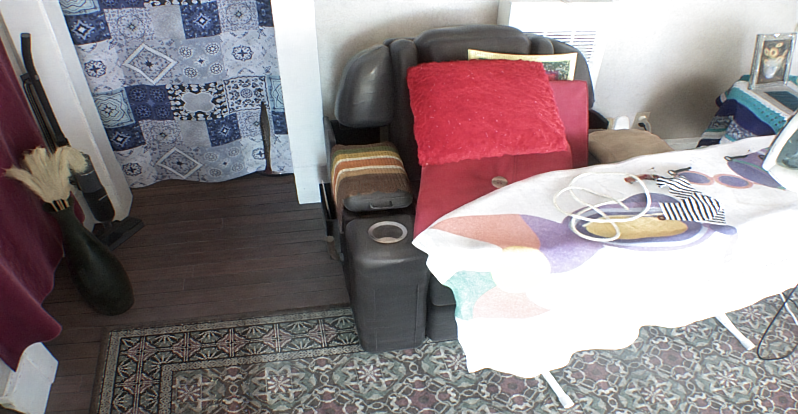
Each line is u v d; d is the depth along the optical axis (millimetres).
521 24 2149
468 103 1601
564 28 2191
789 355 2036
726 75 2661
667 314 1549
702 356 2041
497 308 1378
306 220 2664
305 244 2530
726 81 2690
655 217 1376
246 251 2484
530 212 1382
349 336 2112
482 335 1480
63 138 2159
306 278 2360
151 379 1921
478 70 1668
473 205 1396
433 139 1588
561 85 1777
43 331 1714
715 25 2432
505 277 1285
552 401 1891
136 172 2716
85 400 1839
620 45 2438
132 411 1811
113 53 2282
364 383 1944
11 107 1813
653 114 2772
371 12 2138
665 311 1538
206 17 2215
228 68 2446
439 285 1776
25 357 1746
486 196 1429
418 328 1902
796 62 2644
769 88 2373
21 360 1726
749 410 1843
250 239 2548
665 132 2877
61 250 2113
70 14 2088
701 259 1357
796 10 2431
